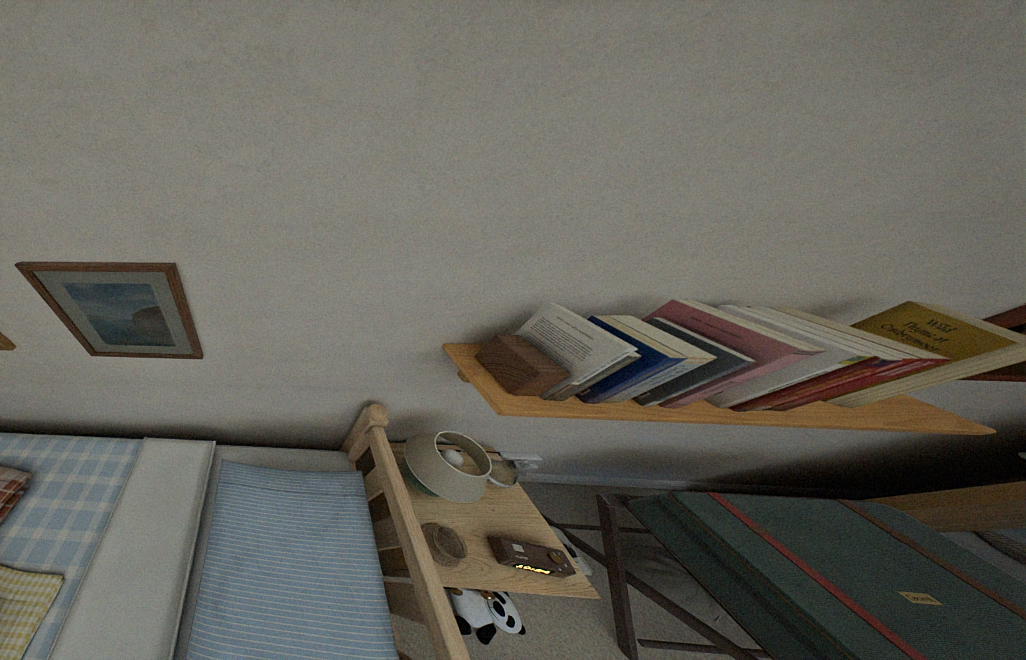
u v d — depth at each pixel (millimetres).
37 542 726
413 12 256
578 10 250
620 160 334
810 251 404
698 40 259
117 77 303
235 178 375
